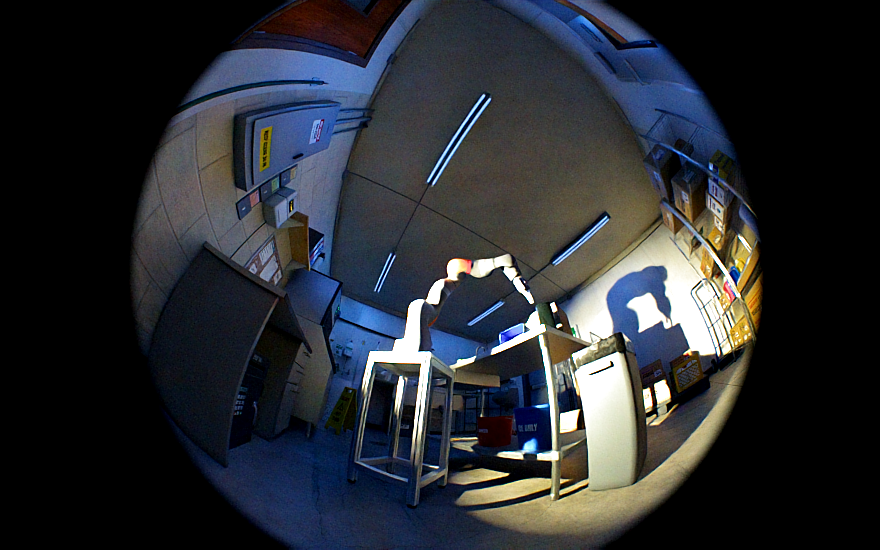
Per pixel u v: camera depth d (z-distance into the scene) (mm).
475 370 1409
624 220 1926
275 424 514
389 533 144
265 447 340
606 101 888
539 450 557
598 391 519
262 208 744
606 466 268
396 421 909
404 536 142
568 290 3214
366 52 586
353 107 1054
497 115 1359
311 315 1426
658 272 1603
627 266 2189
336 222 2362
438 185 2008
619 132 1094
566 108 1133
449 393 958
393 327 3862
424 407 653
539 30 494
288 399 742
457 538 148
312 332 1350
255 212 691
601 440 372
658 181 821
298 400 952
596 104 969
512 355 1099
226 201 420
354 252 2878
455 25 618
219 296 345
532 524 162
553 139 1432
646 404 796
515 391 3235
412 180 1973
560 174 1711
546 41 592
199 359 187
